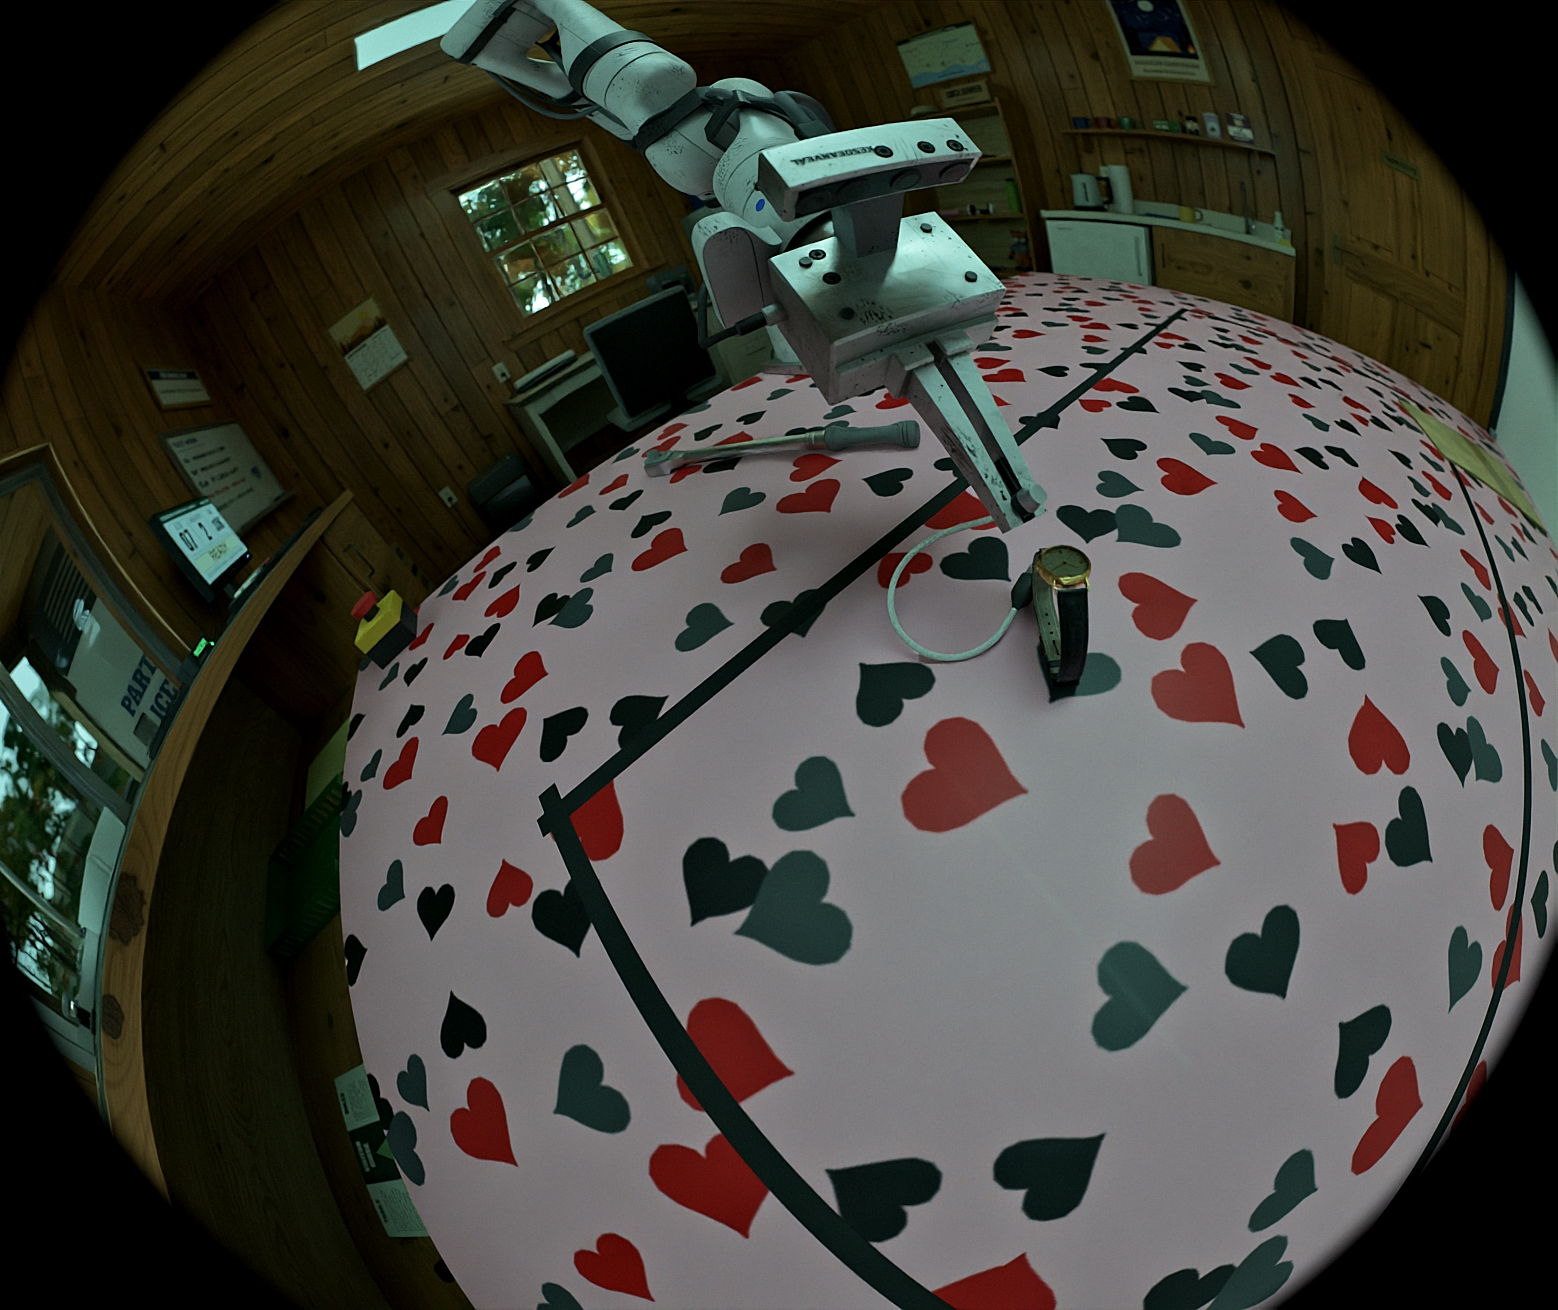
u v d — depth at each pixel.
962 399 0.197
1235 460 0.261
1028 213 1.587
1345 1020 0.050
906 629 0.261
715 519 0.406
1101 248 1.326
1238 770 0.145
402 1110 0.129
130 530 0.406
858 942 0.165
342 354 1.469
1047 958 0.136
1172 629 0.202
